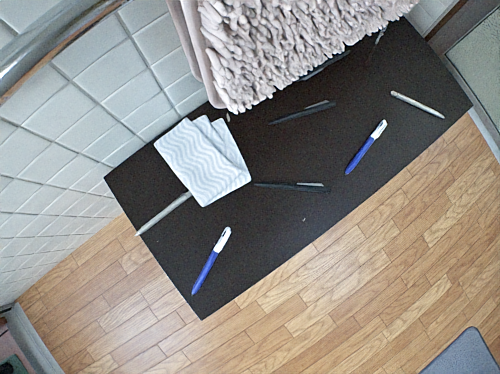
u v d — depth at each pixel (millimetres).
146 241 596
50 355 897
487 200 981
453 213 974
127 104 453
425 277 951
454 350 917
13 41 167
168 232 599
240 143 618
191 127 609
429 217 971
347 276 948
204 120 613
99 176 607
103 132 474
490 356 912
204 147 606
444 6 793
